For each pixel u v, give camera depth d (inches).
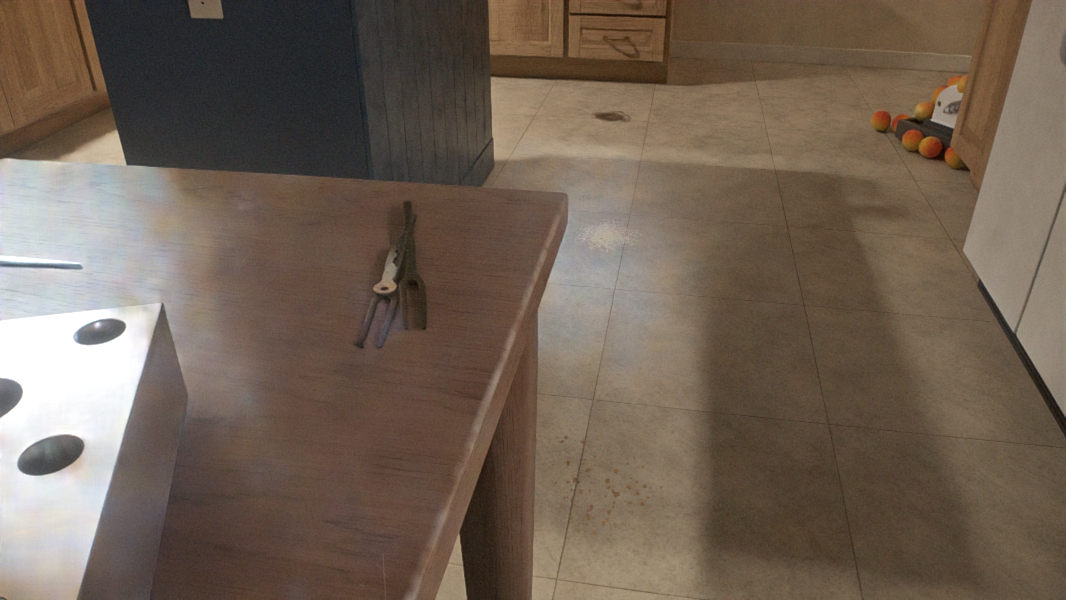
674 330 71.13
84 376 11.37
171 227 20.68
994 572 47.12
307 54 60.14
